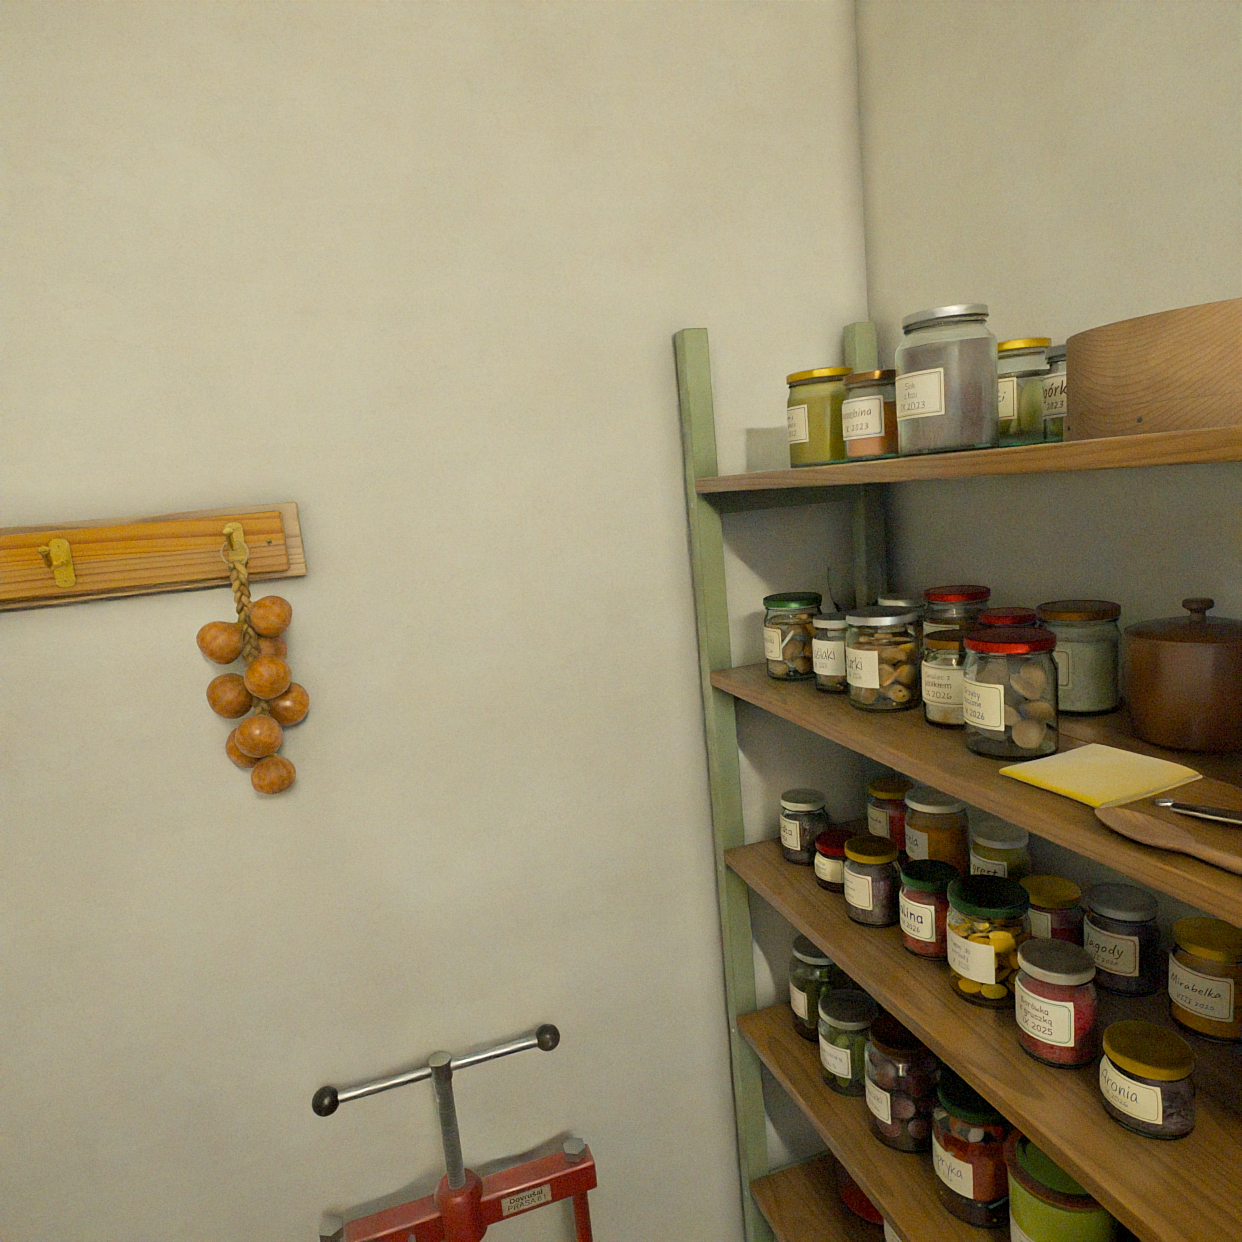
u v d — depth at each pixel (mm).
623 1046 1438
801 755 1474
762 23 1286
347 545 1197
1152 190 909
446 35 1153
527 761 1320
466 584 1256
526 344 1238
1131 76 914
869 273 1385
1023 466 666
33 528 1051
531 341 1240
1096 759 785
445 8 1148
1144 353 619
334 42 1112
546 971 1376
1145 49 895
